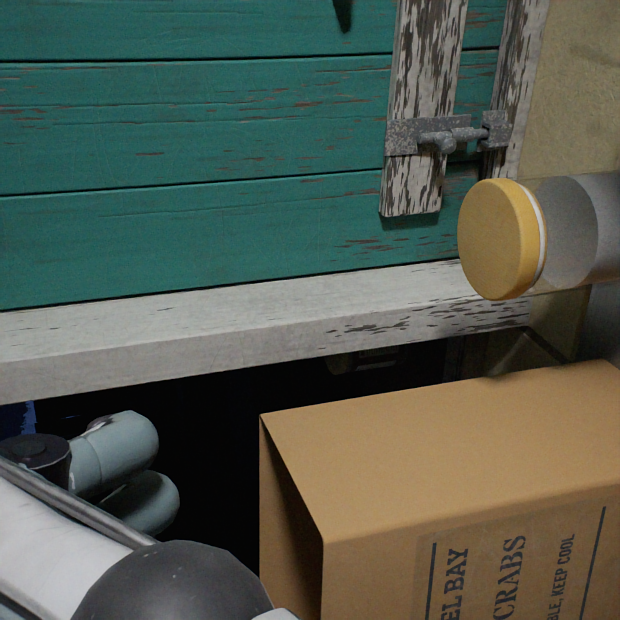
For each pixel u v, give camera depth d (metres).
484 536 0.613
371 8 0.784
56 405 7.984
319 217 0.873
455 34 0.806
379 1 0.783
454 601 0.635
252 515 3.765
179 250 0.837
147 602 0.075
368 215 0.892
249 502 3.721
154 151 0.779
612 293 0.784
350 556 0.576
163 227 0.819
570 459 0.653
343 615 0.601
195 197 0.815
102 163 0.769
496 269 0.637
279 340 0.821
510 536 0.623
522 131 0.882
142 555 0.081
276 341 0.820
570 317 0.850
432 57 0.809
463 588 0.632
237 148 0.805
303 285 0.891
